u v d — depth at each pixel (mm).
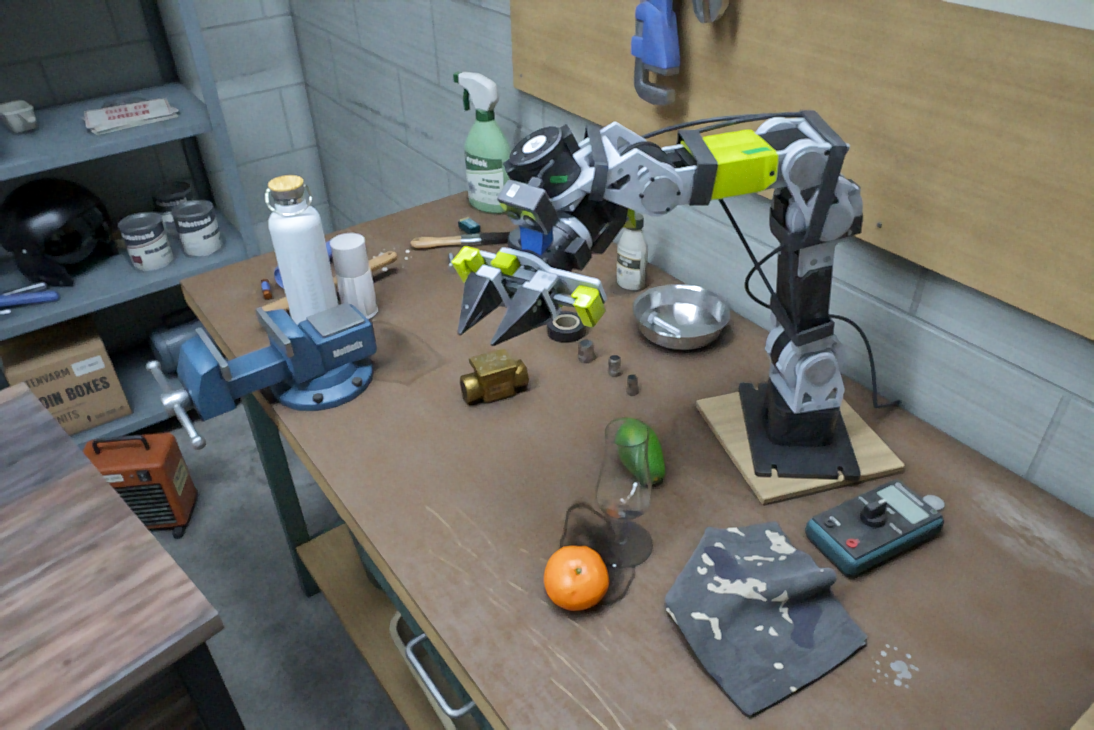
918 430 1081
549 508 983
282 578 2004
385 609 1708
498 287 778
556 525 960
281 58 2463
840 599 868
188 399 1069
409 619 1032
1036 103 818
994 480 1005
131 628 998
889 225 1008
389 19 1924
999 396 995
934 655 812
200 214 2194
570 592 834
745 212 1225
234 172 2137
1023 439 991
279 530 2130
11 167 1834
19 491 1193
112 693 944
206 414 1064
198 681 1050
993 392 1000
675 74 1208
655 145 805
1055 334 910
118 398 2294
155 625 1001
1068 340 901
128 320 2568
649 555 921
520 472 1033
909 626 840
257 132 2527
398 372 1209
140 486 2016
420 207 1657
